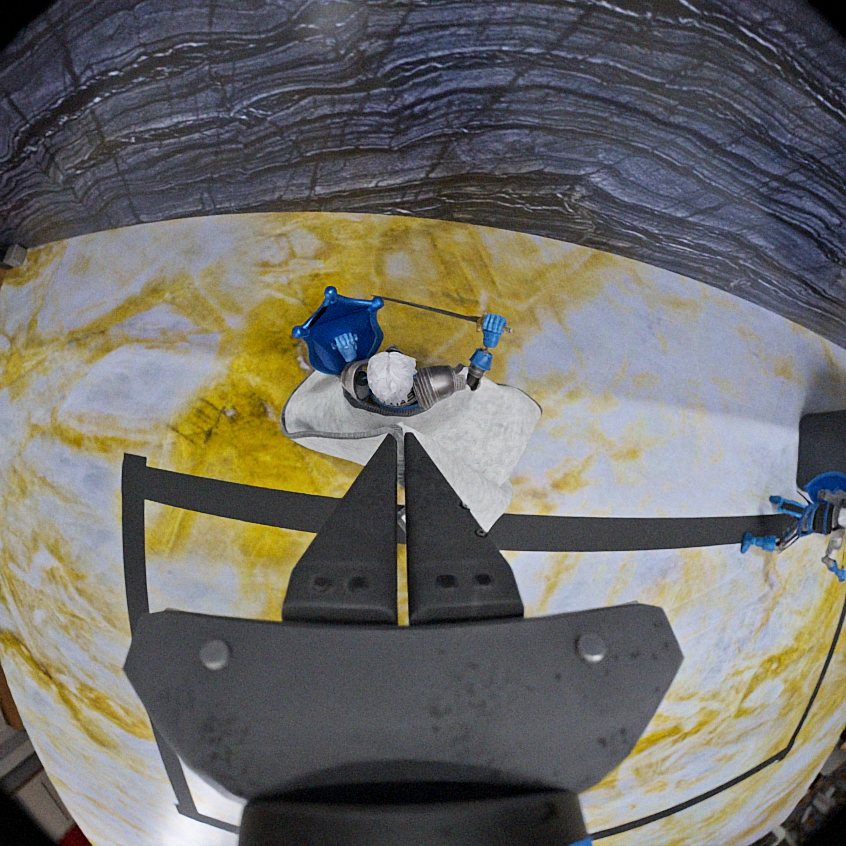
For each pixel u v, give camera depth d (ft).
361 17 0.382
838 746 2.787
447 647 0.183
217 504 0.972
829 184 0.423
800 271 0.799
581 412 1.048
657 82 0.419
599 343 1.066
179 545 0.955
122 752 0.845
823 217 0.531
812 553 1.076
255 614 0.955
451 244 1.062
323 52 0.458
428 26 0.403
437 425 0.839
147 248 1.010
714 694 1.007
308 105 0.601
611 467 1.042
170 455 0.973
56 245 0.987
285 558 0.974
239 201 0.964
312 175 0.861
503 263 1.067
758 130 0.413
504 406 0.876
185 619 0.180
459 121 0.647
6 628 0.838
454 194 0.927
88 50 0.272
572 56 0.422
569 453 1.037
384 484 0.365
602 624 0.194
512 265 1.068
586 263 1.084
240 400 0.997
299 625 0.191
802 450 1.066
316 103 0.597
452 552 0.272
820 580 1.073
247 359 1.006
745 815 0.949
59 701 0.835
